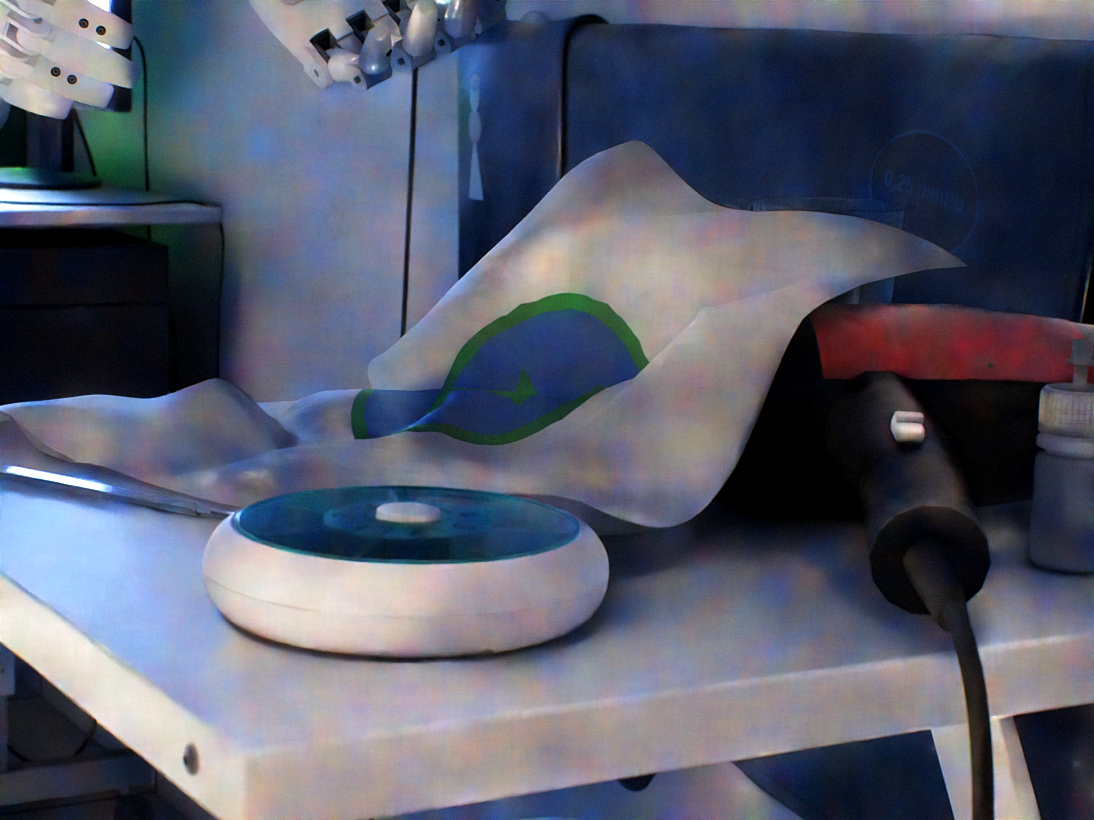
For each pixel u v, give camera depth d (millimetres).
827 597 686
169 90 2721
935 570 644
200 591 667
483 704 567
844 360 774
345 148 2315
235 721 546
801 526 783
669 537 760
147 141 2648
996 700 642
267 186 2488
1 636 682
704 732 591
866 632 648
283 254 2462
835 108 1465
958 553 662
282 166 2451
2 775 2633
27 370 2377
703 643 630
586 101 1729
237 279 2575
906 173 1411
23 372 2375
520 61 1794
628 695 579
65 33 838
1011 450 786
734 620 656
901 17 1555
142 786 2885
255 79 2501
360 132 2284
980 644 639
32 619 655
